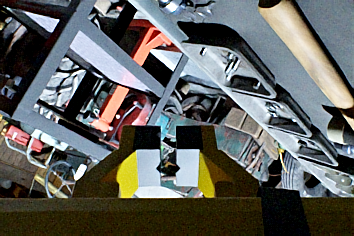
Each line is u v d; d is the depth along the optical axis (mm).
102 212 101
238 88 605
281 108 636
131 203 104
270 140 2692
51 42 1359
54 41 1353
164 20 548
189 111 4311
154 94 1907
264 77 532
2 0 1664
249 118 2541
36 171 7467
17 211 101
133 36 3510
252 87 588
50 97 2815
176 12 456
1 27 6380
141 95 2544
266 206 101
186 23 534
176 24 554
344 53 411
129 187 140
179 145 139
